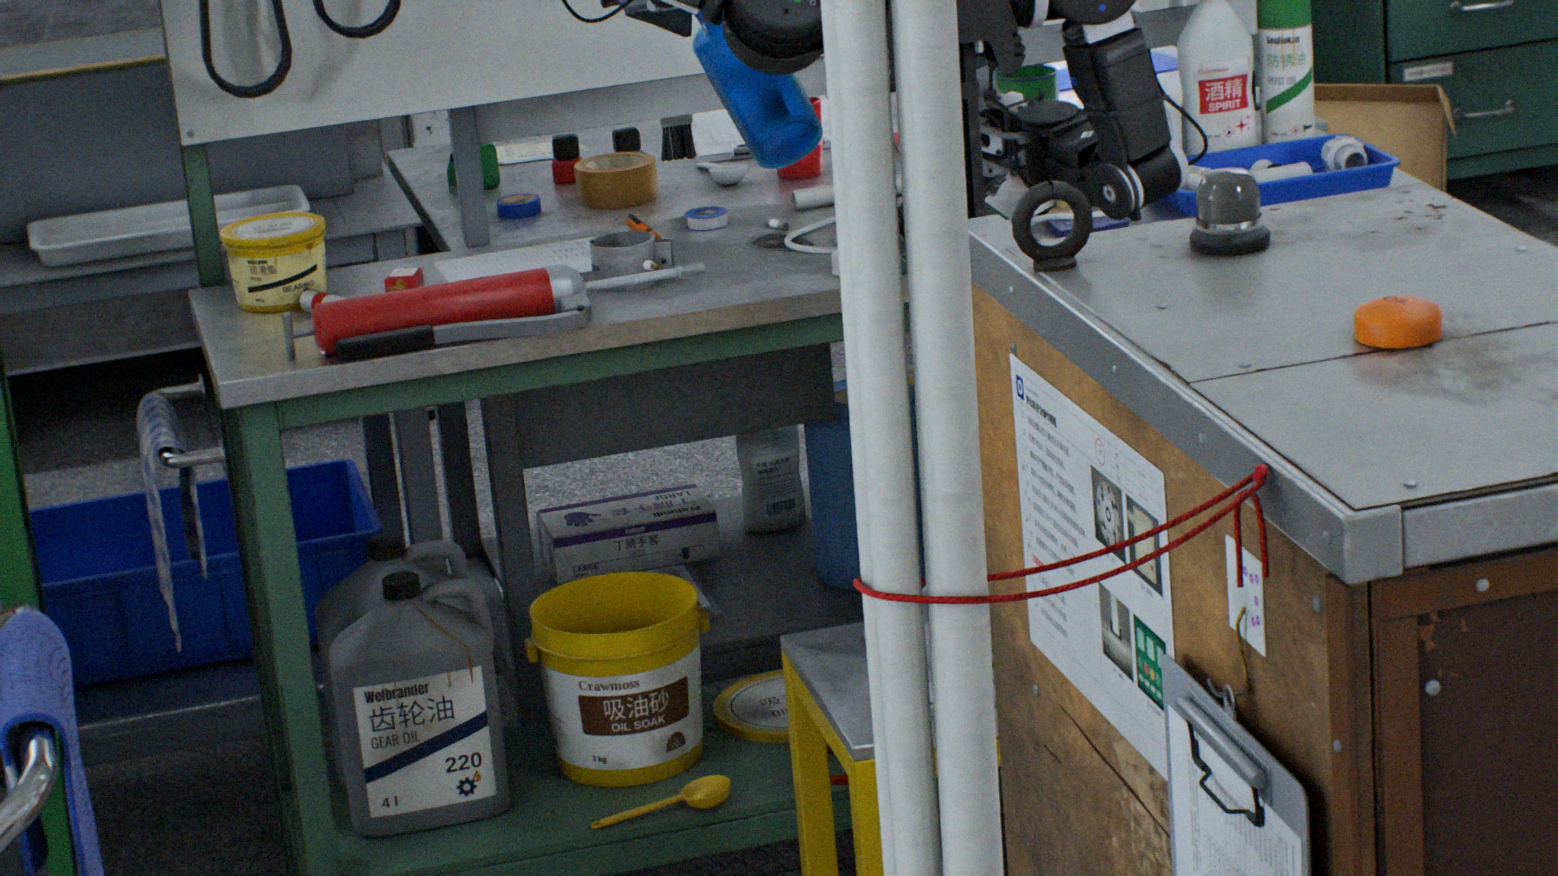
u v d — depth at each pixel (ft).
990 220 7.790
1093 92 10.551
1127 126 10.534
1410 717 5.833
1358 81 20.735
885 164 5.248
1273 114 12.969
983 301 7.741
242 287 12.017
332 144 13.584
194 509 11.706
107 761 13.514
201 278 12.435
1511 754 5.923
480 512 17.702
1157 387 6.560
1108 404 6.931
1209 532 6.431
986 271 7.629
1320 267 7.143
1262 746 6.197
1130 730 7.122
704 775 12.563
